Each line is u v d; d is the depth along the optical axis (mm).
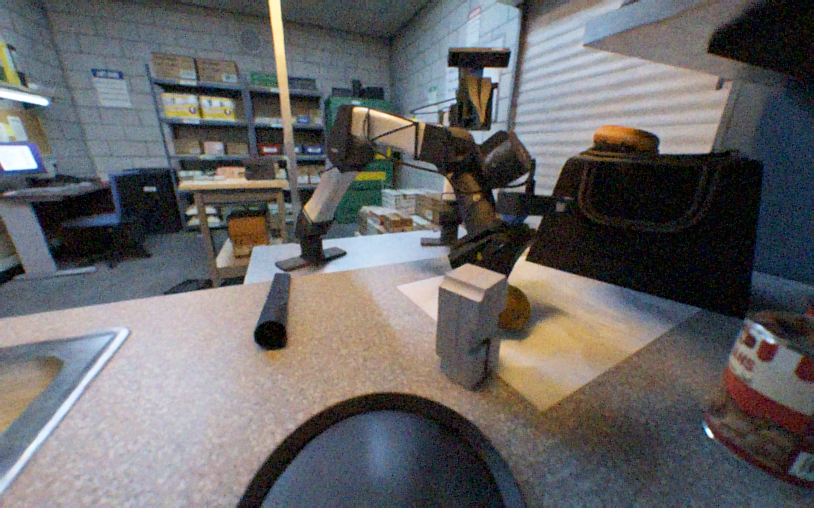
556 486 211
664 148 1529
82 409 266
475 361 288
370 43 4690
